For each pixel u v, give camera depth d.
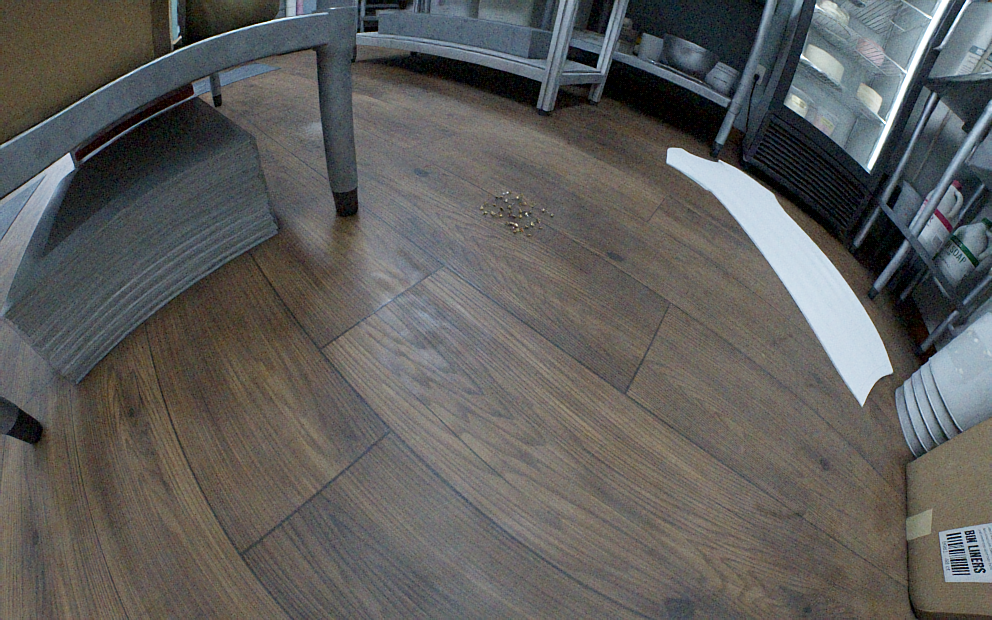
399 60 1.368
